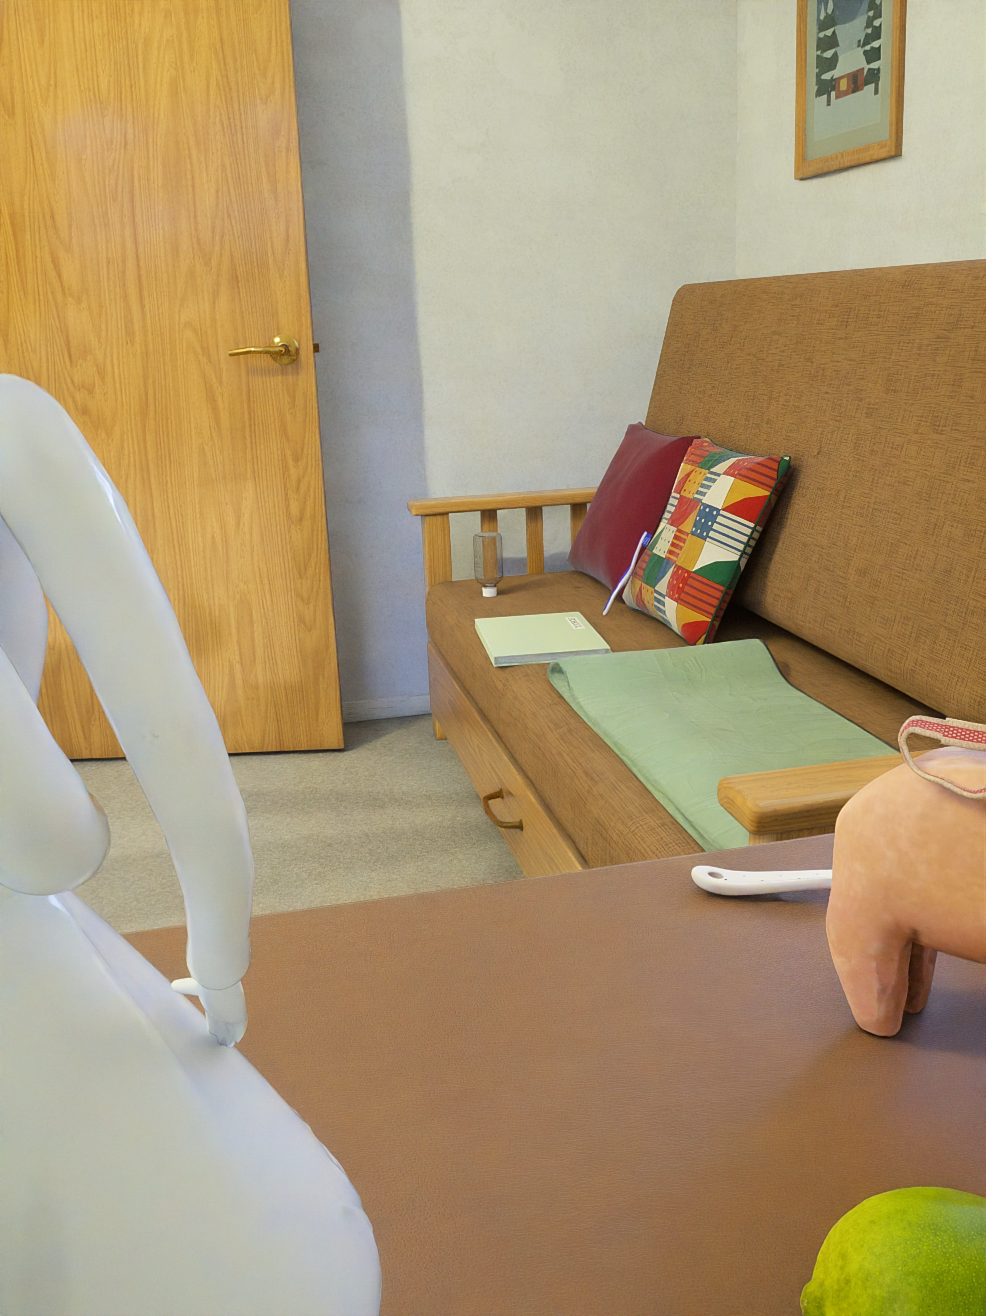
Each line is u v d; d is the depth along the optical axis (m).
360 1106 0.445
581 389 2.963
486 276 2.832
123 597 0.141
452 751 2.823
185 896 0.160
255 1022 0.502
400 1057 0.474
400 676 3.061
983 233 1.988
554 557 3.069
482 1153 0.417
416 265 2.788
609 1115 0.435
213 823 0.149
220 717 2.804
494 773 2.122
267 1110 0.186
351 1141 0.425
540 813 1.799
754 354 2.231
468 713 2.318
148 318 2.536
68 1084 0.161
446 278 2.812
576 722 1.728
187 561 2.693
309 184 2.683
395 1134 0.428
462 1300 0.352
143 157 2.440
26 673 0.157
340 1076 0.463
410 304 2.810
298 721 2.811
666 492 2.393
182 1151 0.167
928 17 2.060
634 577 2.295
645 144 2.831
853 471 1.838
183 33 2.372
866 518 1.785
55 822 0.125
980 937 0.423
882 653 1.697
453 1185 0.401
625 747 1.581
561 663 1.862
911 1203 0.308
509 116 2.741
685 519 2.155
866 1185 0.392
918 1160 0.403
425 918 0.586
